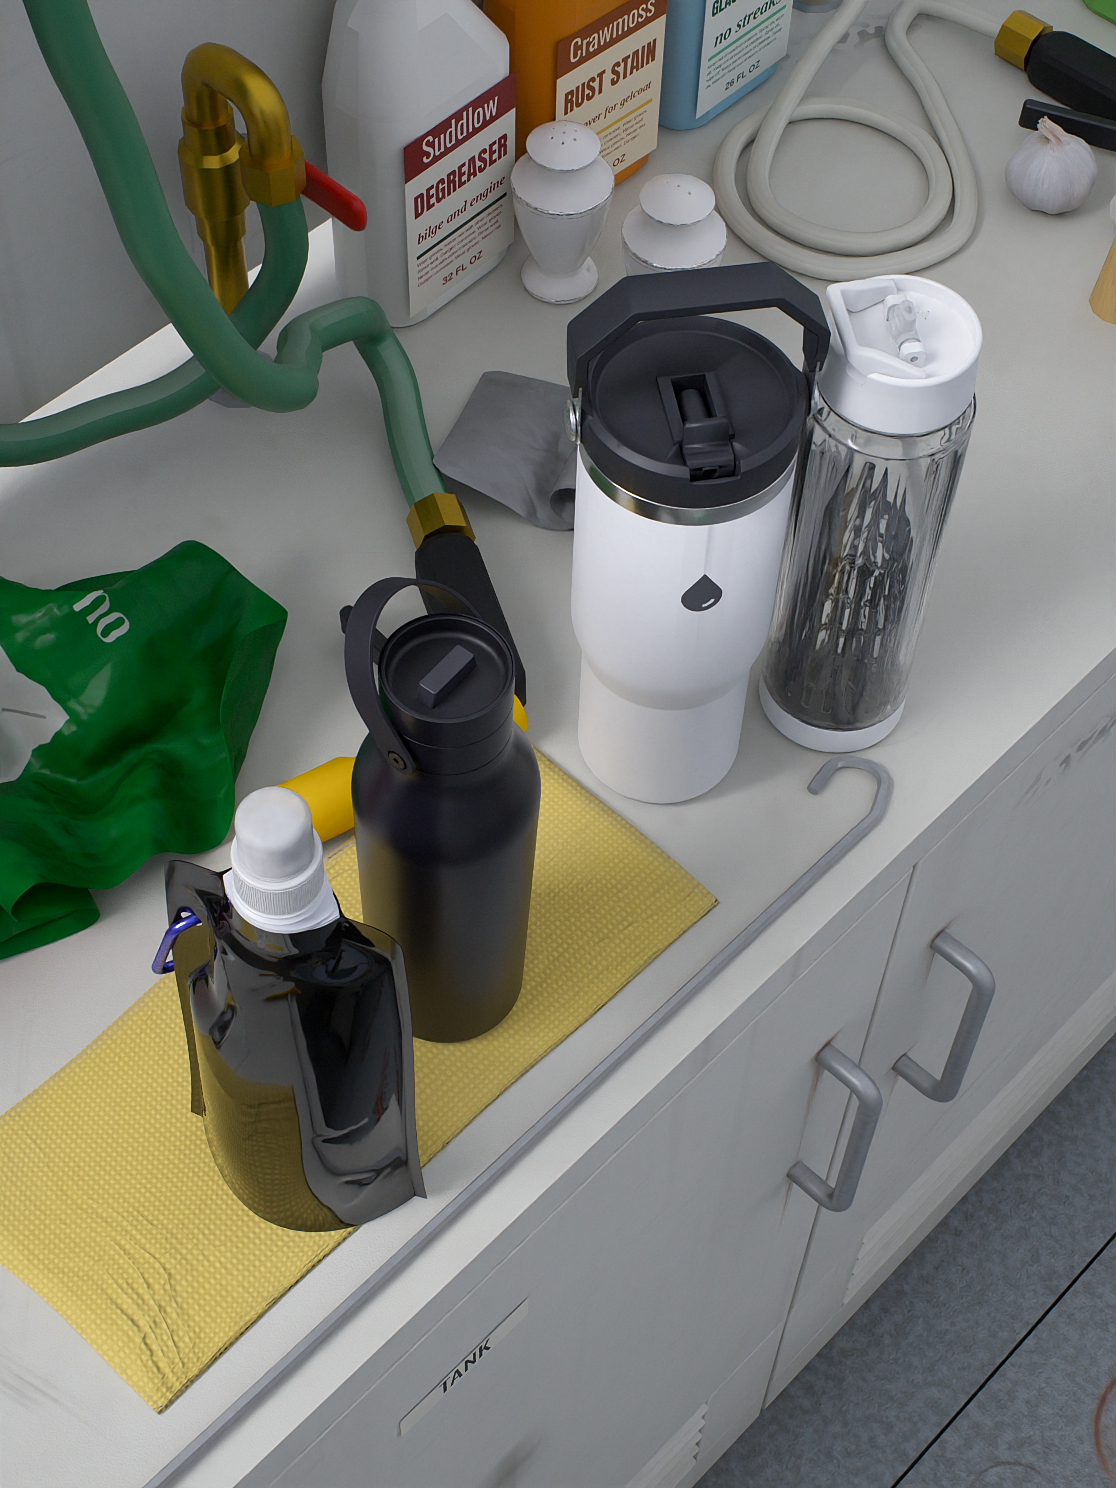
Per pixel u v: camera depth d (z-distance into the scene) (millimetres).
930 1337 1810
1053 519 1167
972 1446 1760
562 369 1221
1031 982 1487
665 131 1334
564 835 1046
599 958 1010
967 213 1280
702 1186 1149
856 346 880
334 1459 954
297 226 1075
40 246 1083
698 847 1048
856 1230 1552
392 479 1173
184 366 1130
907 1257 1848
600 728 1028
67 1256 923
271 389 965
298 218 1073
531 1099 973
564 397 1201
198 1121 960
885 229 1289
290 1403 894
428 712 810
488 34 1135
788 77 1325
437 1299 927
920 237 1276
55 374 1146
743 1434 1762
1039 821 1224
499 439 1170
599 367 895
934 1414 1774
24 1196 938
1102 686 1150
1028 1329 1815
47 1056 979
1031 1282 1838
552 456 1176
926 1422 1770
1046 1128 1917
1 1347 905
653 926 1020
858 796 1066
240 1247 928
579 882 1031
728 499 875
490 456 1161
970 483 1180
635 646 953
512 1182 950
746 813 1059
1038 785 1173
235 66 1020
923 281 914
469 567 1101
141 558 1139
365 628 798
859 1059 1255
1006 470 1186
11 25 987
